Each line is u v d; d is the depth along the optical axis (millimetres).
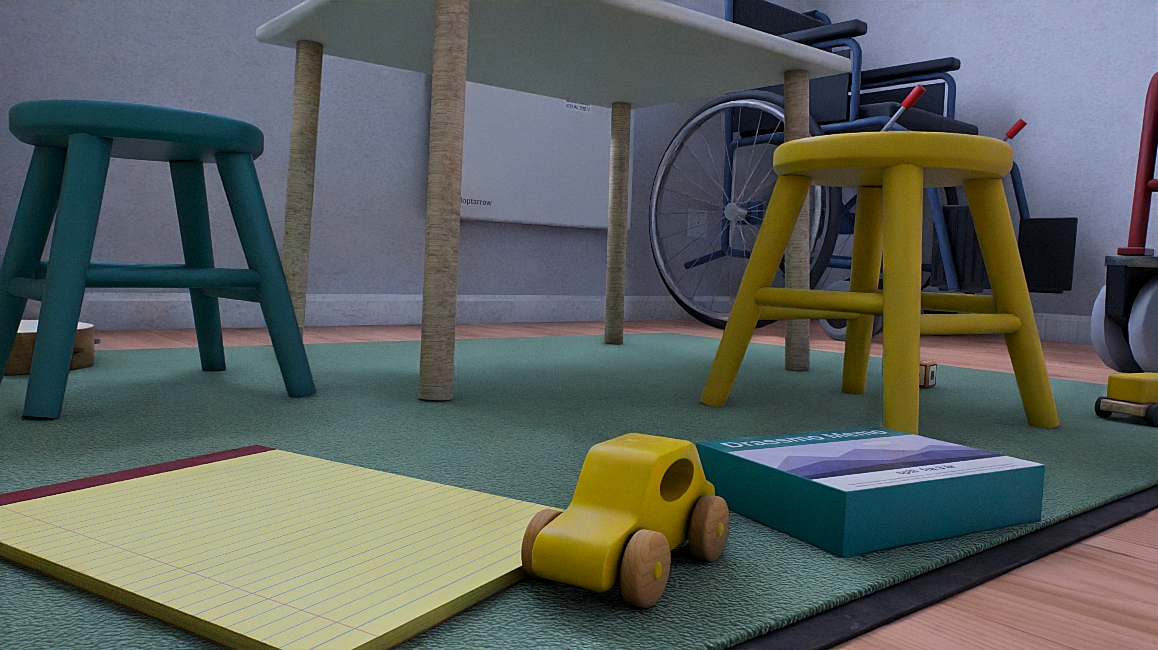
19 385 901
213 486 514
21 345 970
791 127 1260
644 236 2457
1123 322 1437
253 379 1003
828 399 1010
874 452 548
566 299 2285
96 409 784
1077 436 828
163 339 1481
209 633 327
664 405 923
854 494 450
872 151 788
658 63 1244
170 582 364
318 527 444
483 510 484
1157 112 1426
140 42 1609
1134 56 2087
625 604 379
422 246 2014
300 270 1211
